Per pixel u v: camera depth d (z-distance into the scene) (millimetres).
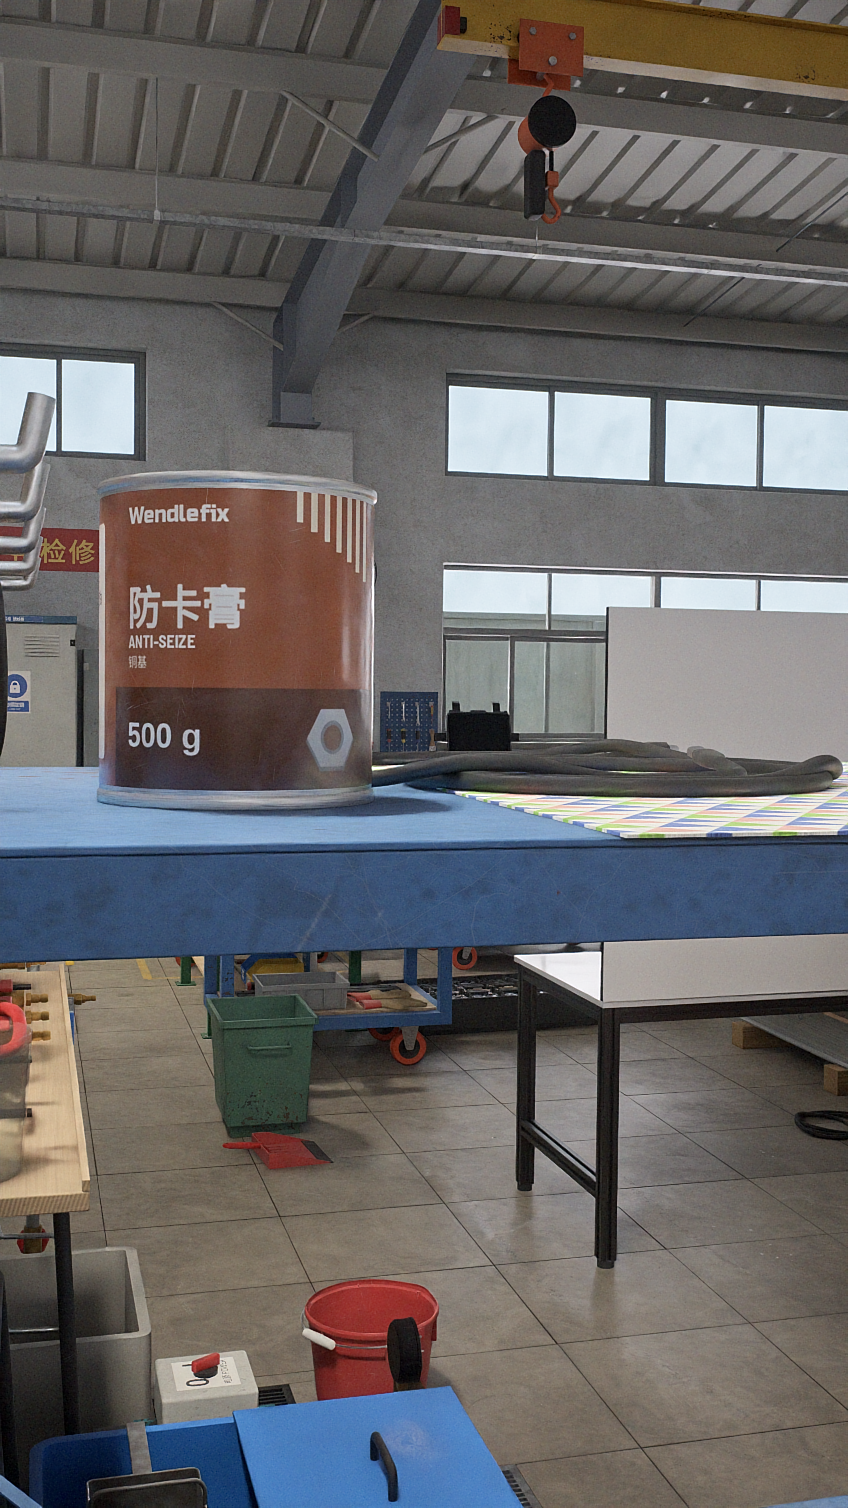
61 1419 2696
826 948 4137
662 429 11820
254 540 535
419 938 438
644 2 5853
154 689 541
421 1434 1986
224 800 536
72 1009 3149
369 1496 1832
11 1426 1920
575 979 4266
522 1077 4606
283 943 428
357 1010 6071
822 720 4106
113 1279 3146
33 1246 3153
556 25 5732
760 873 466
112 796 556
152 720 542
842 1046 5859
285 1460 1915
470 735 11268
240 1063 5079
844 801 597
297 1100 5143
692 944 4023
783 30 6055
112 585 555
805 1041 6138
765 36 6036
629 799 595
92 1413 2710
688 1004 4044
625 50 5884
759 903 466
